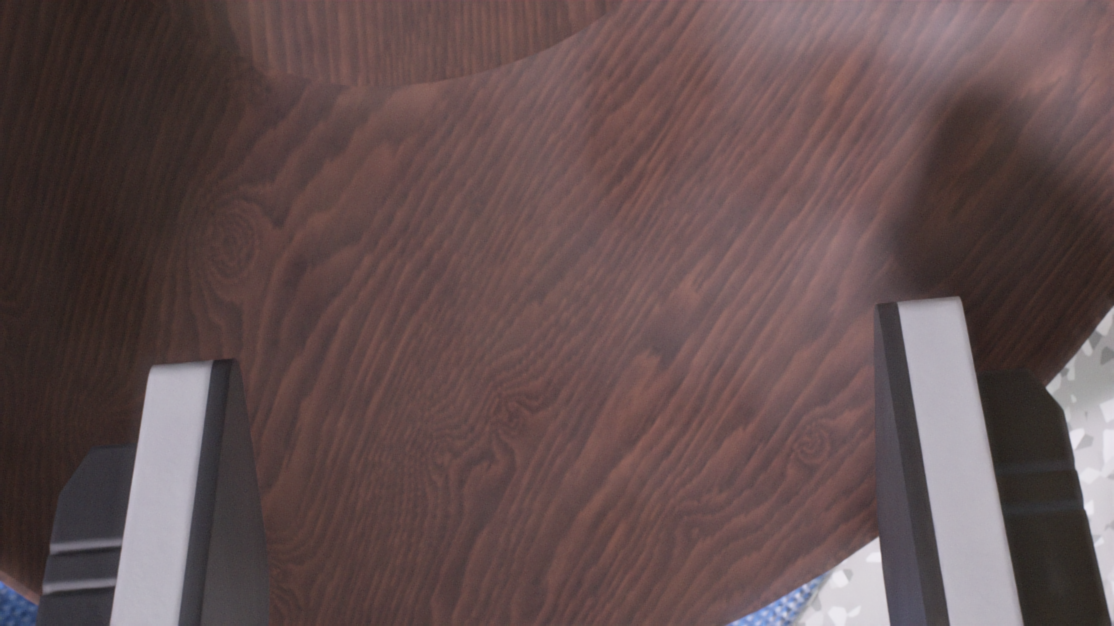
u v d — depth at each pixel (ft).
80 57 1.038
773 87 1.111
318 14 1.084
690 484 1.079
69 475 0.992
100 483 0.724
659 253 1.107
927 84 1.092
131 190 1.045
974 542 0.660
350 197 1.093
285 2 1.078
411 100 1.109
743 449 1.082
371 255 1.090
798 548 1.062
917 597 0.662
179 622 0.662
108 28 1.049
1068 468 0.700
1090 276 1.052
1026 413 0.714
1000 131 1.079
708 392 1.091
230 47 1.078
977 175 1.081
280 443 1.051
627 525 1.072
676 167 1.113
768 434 1.083
